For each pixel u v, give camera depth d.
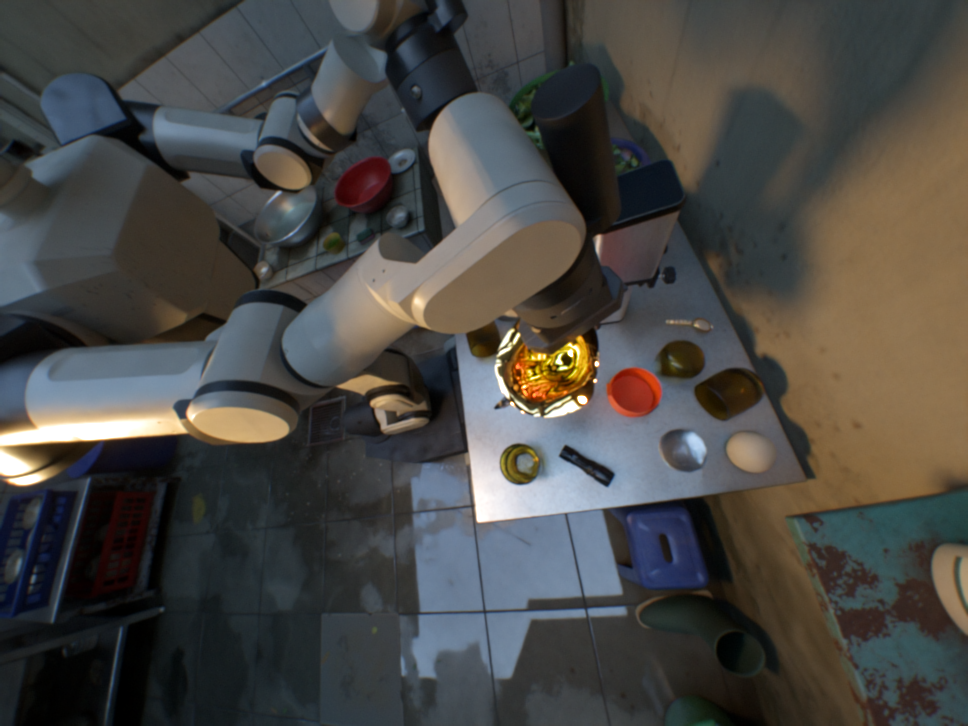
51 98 0.380
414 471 1.509
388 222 1.476
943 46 0.228
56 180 0.327
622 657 1.045
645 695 0.992
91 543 1.769
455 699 1.147
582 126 0.147
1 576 1.469
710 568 1.054
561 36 1.197
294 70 1.281
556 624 1.136
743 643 0.812
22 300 0.286
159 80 1.261
